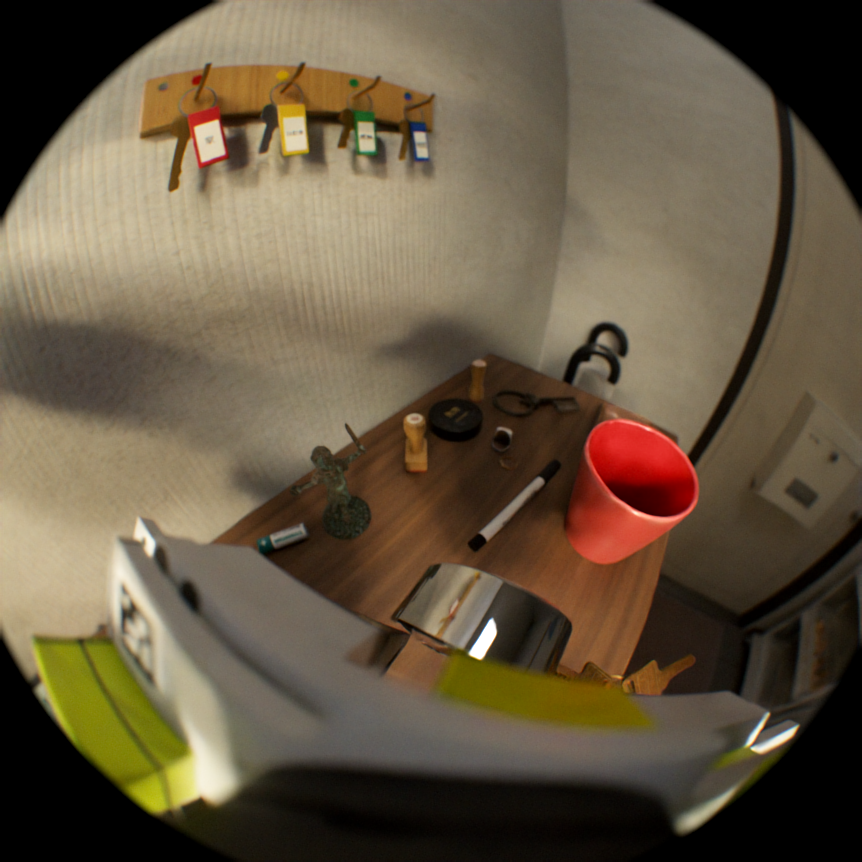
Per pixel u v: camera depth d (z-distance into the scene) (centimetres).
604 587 20.1
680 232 39.1
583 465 19.6
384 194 22.7
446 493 28.7
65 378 8.2
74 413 9.5
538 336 73.4
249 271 17.6
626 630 16.7
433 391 42.4
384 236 25.6
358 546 24.0
